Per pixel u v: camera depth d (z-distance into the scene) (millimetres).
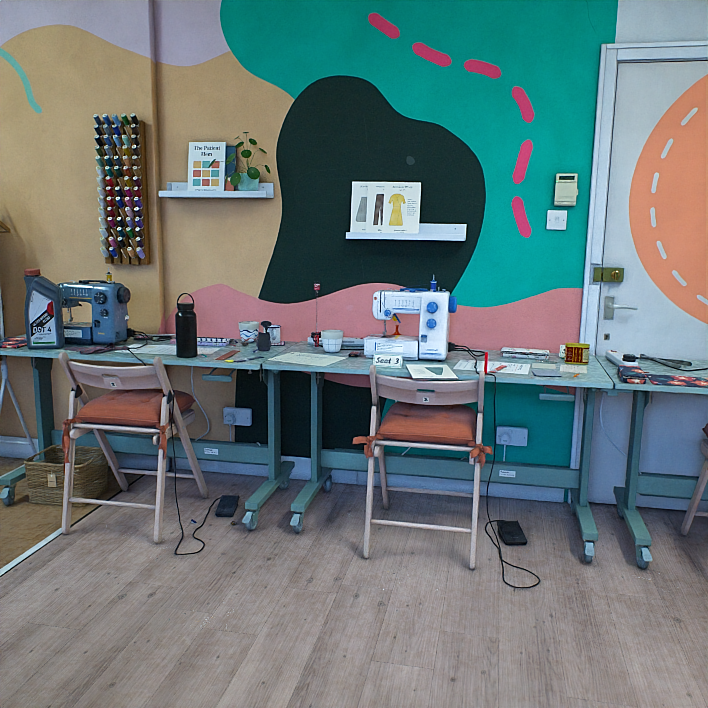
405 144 3257
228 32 3328
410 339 3040
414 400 2744
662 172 3065
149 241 3539
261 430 3660
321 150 3339
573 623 2368
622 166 3093
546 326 3276
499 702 1972
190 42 3372
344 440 3577
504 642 2255
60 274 3676
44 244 3663
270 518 3169
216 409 3690
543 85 3094
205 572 2675
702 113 2993
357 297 3432
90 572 2663
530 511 3287
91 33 3411
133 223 3496
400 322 3111
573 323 3250
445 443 2786
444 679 2068
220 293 3570
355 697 1984
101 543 2902
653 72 3003
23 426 3720
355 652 2191
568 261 3205
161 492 2898
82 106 3486
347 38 3225
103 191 3463
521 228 3221
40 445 3493
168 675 2068
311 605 2456
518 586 2605
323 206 3385
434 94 3192
